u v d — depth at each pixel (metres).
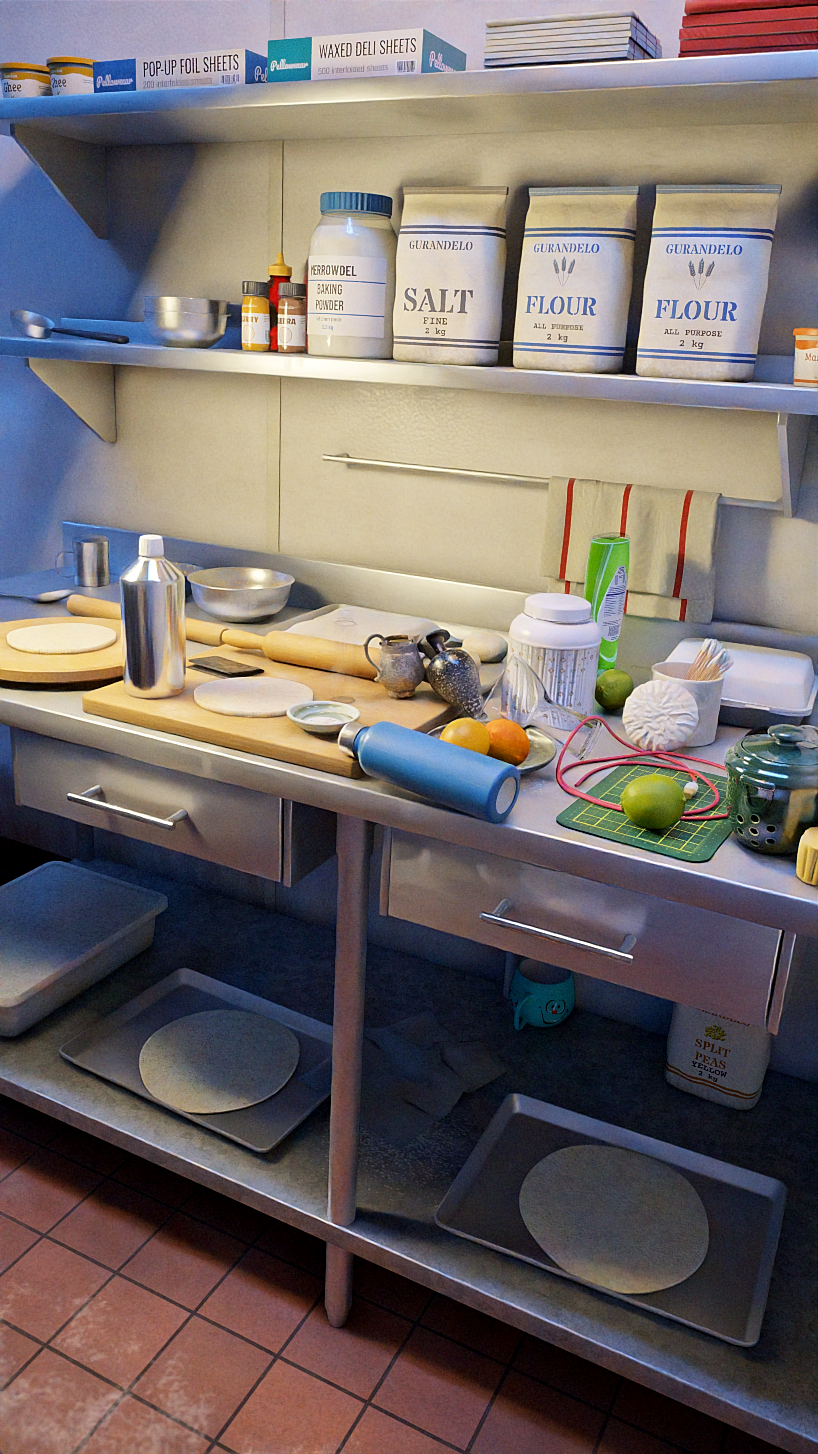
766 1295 1.476
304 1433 1.497
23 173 2.235
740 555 1.793
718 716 1.618
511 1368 1.608
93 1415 1.507
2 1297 1.681
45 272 2.278
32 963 2.010
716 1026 1.850
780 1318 1.473
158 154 2.081
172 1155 1.710
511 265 1.834
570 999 2.041
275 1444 1.480
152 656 1.505
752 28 1.377
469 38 1.766
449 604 2.029
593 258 1.596
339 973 1.455
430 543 2.043
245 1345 1.622
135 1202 1.876
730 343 1.538
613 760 1.461
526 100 1.533
